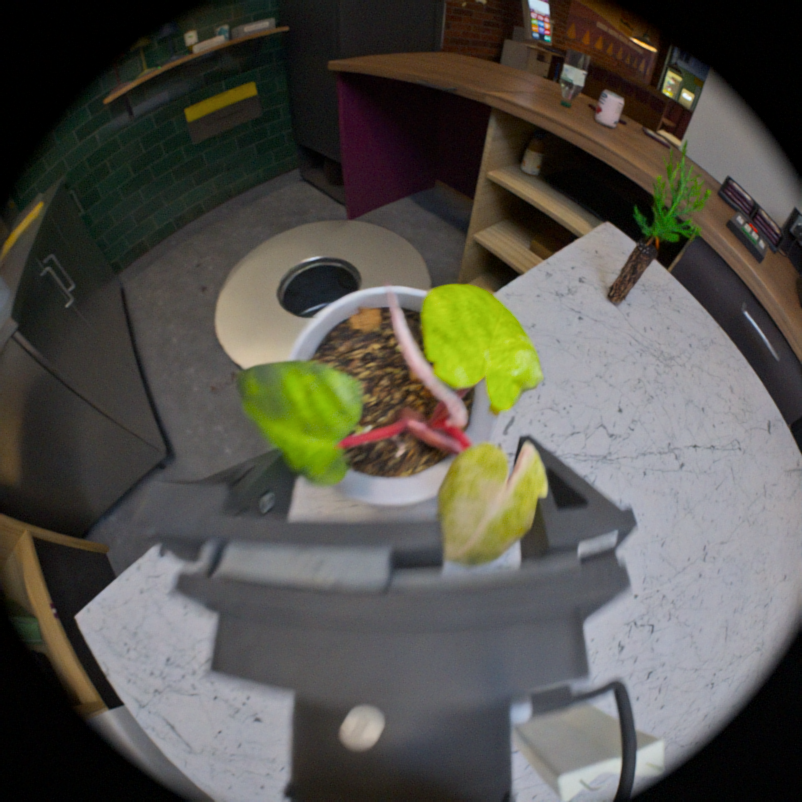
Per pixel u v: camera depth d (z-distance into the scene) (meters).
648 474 0.365
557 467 0.111
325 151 1.459
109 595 0.266
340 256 0.579
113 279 1.275
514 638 0.055
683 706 0.211
